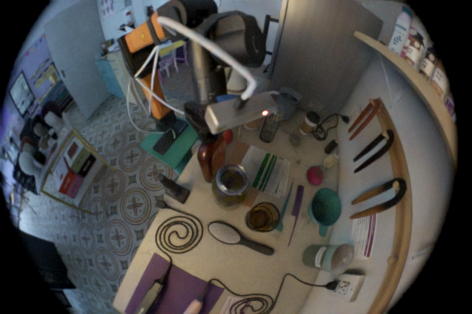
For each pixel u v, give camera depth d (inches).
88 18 27.76
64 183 25.89
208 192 17.38
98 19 35.14
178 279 10.88
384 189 7.03
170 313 7.55
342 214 14.04
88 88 57.40
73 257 21.06
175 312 7.82
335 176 18.90
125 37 8.37
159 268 11.34
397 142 7.29
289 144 21.90
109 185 45.32
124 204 42.26
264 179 18.22
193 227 14.87
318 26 12.79
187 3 4.45
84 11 21.03
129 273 10.04
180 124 25.62
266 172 18.78
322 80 19.37
